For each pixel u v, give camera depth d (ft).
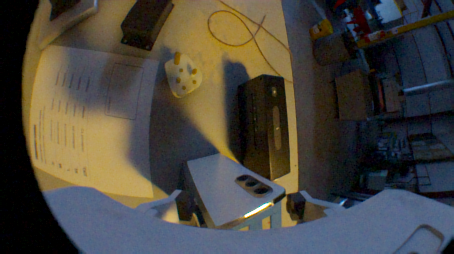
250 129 0.683
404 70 18.336
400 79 19.083
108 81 0.402
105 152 0.341
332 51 6.226
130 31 0.428
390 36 4.954
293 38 6.336
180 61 0.576
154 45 0.568
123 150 0.406
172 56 0.625
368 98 7.331
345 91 6.916
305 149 5.552
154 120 0.532
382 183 6.843
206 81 0.724
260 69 0.960
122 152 0.400
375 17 8.108
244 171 0.439
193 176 0.415
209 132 0.688
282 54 1.127
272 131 0.585
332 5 11.472
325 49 6.499
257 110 0.636
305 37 7.071
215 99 0.739
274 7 1.199
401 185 5.897
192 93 0.668
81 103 0.288
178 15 0.659
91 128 0.313
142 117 0.496
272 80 0.632
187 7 0.697
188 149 0.606
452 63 7.456
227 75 0.805
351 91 6.584
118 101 0.429
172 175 0.526
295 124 1.082
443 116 10.477
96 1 0.297
